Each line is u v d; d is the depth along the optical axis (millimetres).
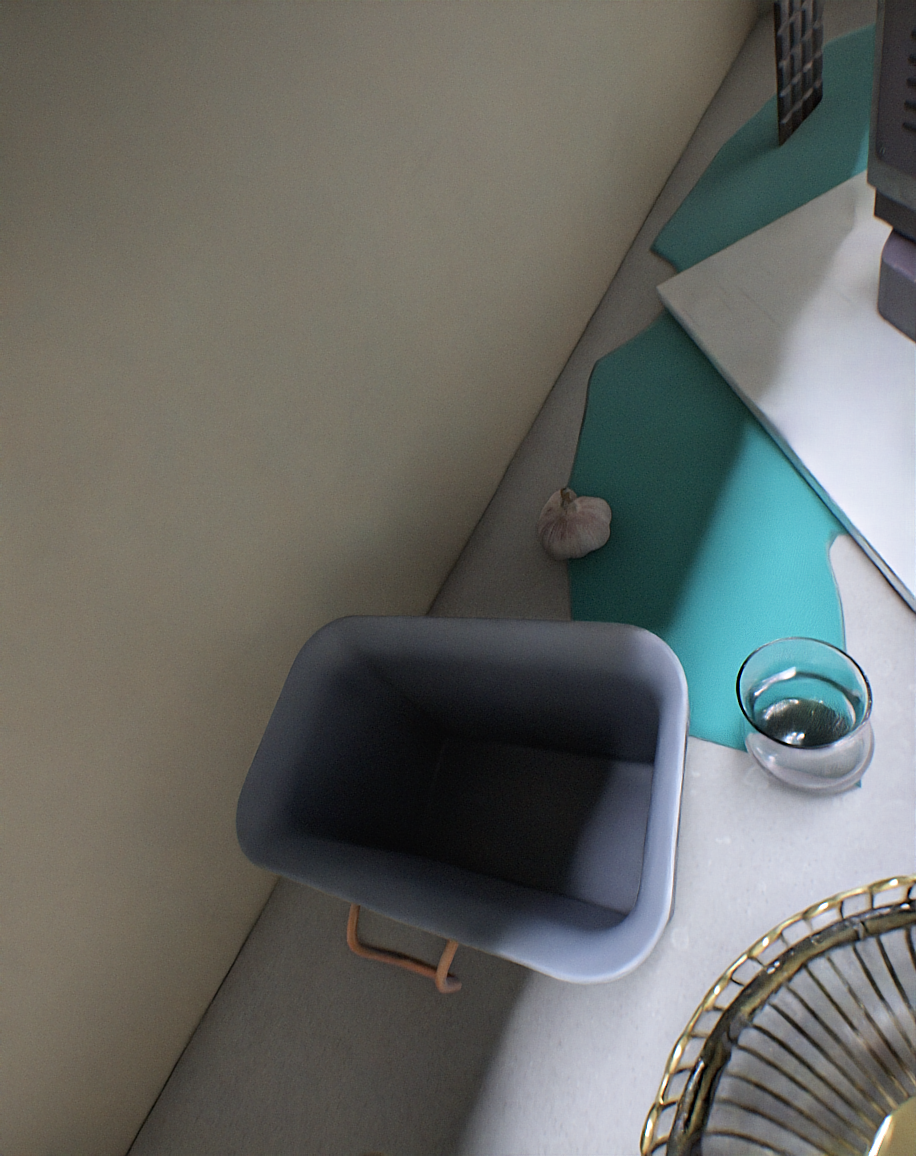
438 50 403
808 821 300
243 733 385
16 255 253
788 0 534
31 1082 324
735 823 314
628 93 594
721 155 657
